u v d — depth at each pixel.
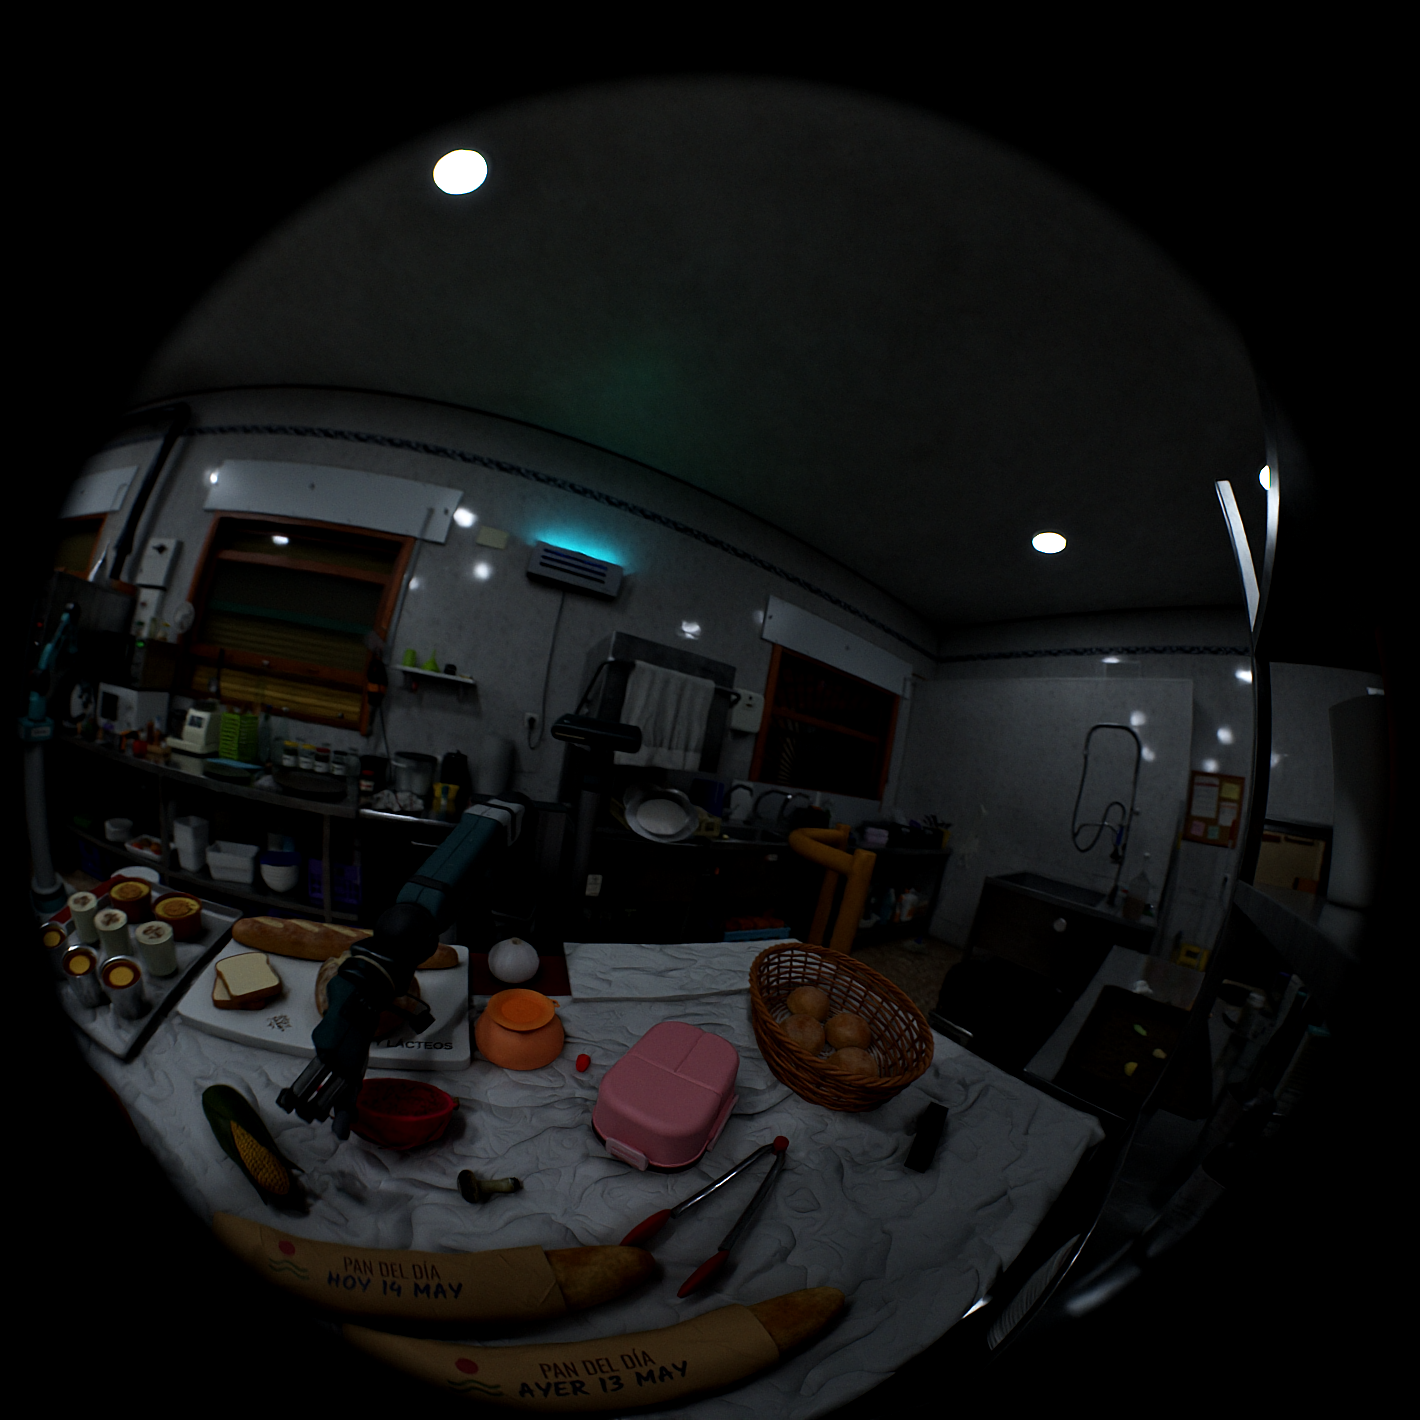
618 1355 0.073
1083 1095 0.359
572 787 2.355
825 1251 0.205
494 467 1.982
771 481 2.402
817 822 3.194
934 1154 0.325
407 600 1.876
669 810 2.037
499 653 2.167
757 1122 0.390
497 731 2.209
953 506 2.128
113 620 0.657
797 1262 0.194
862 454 1.934
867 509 2.455
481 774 2.033
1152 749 1.906
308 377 1.143
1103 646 2.532
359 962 0.285
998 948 2.099
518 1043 0.410
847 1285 0.161
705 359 1.462
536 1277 0.128
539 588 2.229
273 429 1.182
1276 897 0.115
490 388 1.665
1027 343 0.843
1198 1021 0.218
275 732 1.565
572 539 2.280
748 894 2.236
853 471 2.106
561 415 1.946
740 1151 0.342
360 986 0.273
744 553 2.858
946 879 3.283
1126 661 2.339
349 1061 0.201
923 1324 0.093
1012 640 3.348
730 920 2.337
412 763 1.982
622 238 0.783
